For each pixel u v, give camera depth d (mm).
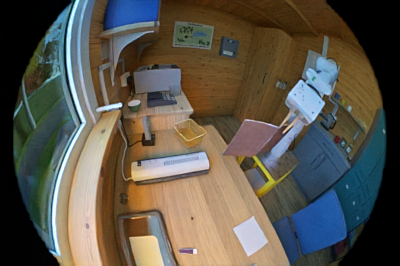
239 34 1361
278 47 1063
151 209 396
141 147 632
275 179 580
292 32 994
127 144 632
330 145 772
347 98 552
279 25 912
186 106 798
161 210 402
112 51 383
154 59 1364
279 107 1930
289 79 1521
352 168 416
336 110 800
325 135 825
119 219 318
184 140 640
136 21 264
